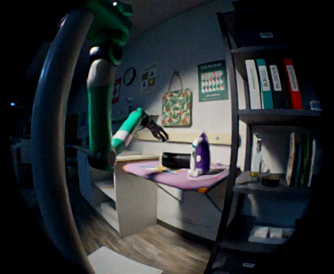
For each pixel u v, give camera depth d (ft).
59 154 0.992
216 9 3.602
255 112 1.934
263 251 1.485
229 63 2.180
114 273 1.601
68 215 0.993
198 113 4.318
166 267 2.772
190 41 4.481
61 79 0.925
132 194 4.476
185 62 4.640
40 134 0.824
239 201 3.220
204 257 3.150
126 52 7.405
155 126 2.929
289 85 1.659
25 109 21.415
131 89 6.682
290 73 1.529
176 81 4.893
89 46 7.007
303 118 1.509
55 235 0.807
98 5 0.899
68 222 0.963
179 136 4.600
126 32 1.549
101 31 1.416
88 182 5.591
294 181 1.737
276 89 1.770
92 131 1.590
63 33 0.812
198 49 4.275
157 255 3.330
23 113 25.642
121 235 4.029
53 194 0.878
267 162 2.924
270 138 2.899
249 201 3.139
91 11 0.952
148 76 5.890
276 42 1.647
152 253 3.416
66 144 8.636
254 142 3.194
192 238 4.187
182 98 4.515
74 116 13.083
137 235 4.375
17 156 4.983
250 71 2.068
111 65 1.556
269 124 2.769
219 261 2.570
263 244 1.683
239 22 2.208
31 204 3.904
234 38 2.931
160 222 5.207
